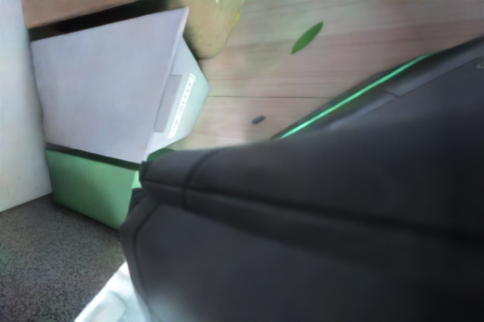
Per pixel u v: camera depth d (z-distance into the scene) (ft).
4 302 1.037
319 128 0.976
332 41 1.222
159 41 0.732
